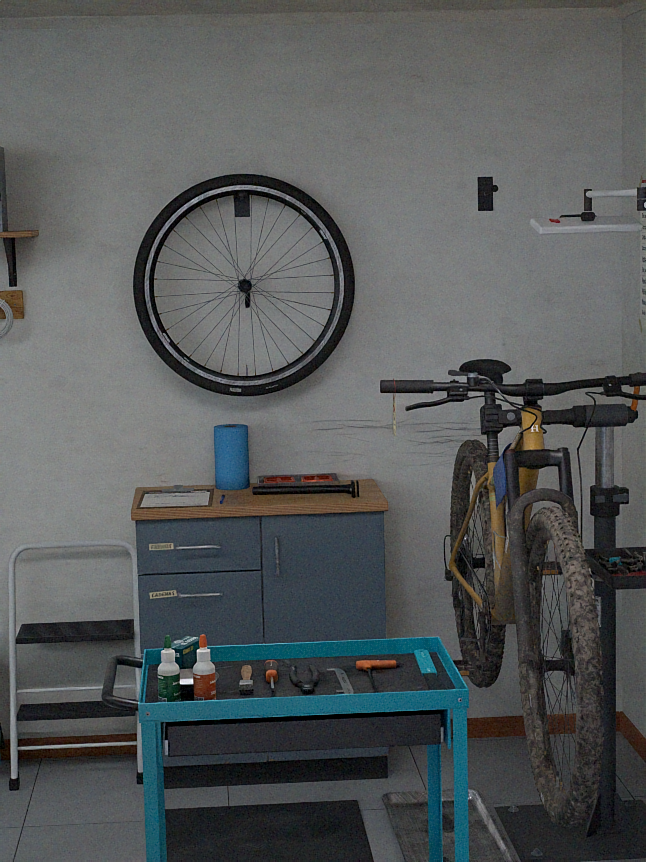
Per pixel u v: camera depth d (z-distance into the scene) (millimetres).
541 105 5594
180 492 5496
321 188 5577
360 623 5328
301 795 5327
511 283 5664
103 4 5115
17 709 5731
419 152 5585
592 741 3659
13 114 5476
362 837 4951
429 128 5577
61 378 5597
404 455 5714
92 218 5537
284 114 5538
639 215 5437
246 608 5295
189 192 5431
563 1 5337
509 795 5282
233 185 5450
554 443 5746
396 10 5472
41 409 5606
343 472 5706
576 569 3732
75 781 5508
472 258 5644
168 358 5481
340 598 5313
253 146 5544
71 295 5564
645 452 5462
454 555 5087
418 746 5774
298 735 3428
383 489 5724
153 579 5262
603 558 4765
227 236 5576
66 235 5538
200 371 5502
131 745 5764
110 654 5730
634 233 5507
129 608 5714
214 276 5590
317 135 5554
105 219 5540
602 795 4935
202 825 5077
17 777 5455
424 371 5681
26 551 5664
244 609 5295
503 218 5634
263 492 5418
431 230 5622
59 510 5654
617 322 5707
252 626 5304
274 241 5589
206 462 5668
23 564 5669
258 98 5525
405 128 5572
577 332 5702
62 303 5565
